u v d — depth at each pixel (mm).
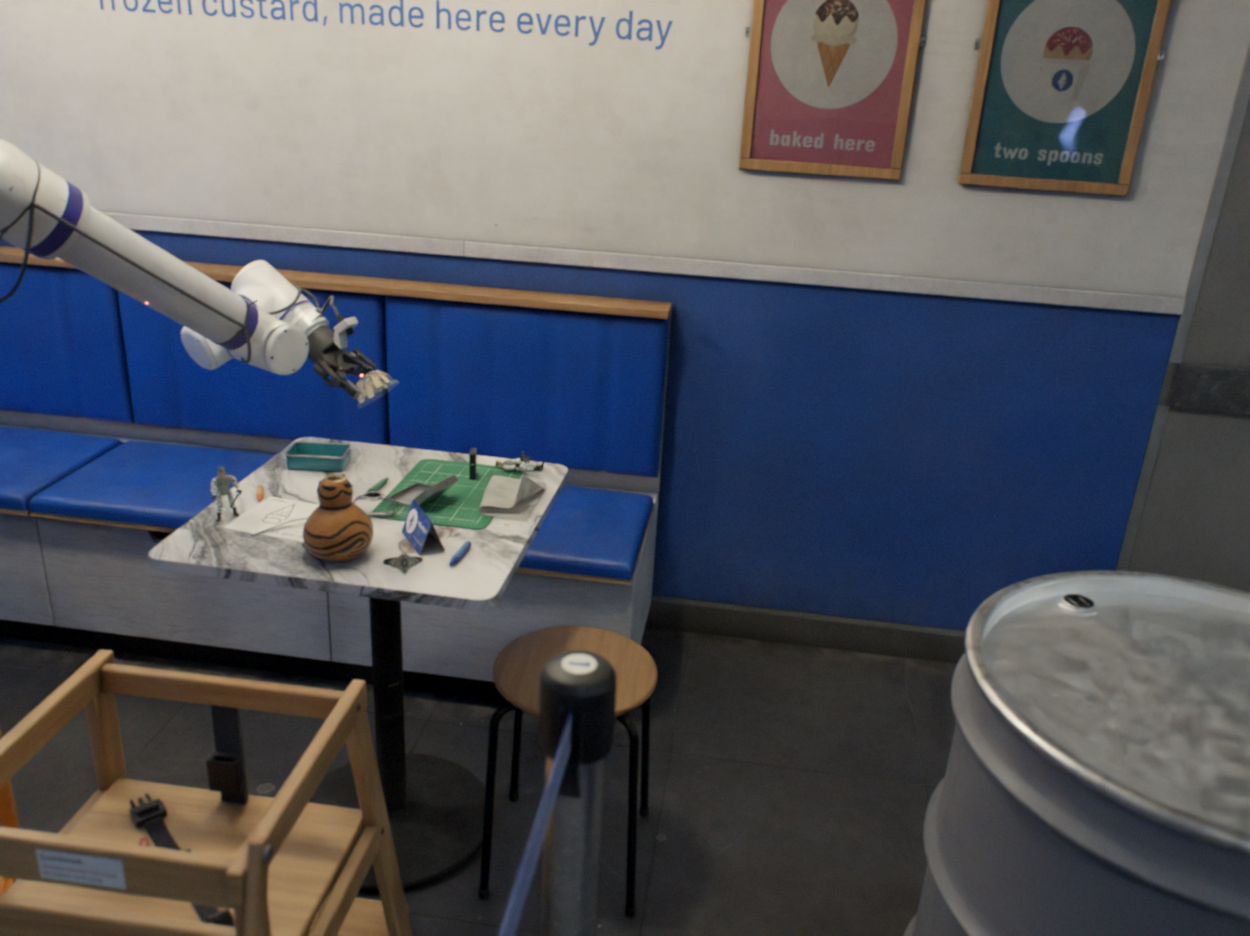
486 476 2141
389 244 2765
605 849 2223
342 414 2882
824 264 2637
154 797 1535
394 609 2053
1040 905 1241
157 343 2882
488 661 2596
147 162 2789
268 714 2593
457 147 2660
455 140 2654
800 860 2223
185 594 2651
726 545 2957
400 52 2595
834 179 2560
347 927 1650
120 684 1473
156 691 1470
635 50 2517
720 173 2592
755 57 2470
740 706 2730
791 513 2894
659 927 2035
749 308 2704
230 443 3030
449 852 2159
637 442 2791
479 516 1963
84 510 2573
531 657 2058
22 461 2772
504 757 2487
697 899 2107
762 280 2663
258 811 1519
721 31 2475
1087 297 2566
